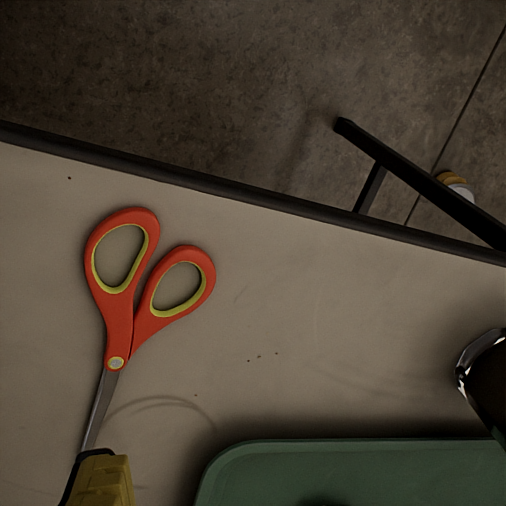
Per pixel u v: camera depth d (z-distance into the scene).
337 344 0.420
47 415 0.380
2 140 0.297
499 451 0.527
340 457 0.471
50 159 0.307
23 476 0.397
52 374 0.367
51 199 0.316
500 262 0.430
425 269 0.411
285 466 0.458
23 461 0.391
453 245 0.414
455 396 0.482
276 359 0.411
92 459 0.211
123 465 0.205
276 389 0.424
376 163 0.990
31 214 0.317
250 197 0.351
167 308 0.368
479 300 0.439
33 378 0.364
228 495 0.456
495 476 0.543
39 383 0.367
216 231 0.352
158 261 0.351
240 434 0.435
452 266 0.417
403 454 0.491
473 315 0.445
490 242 0.737
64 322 0.352
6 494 0.400
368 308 0.413
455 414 0.493
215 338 0.388
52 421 0.383
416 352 0.446
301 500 0.482
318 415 0.448
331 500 0.493
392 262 0.400
